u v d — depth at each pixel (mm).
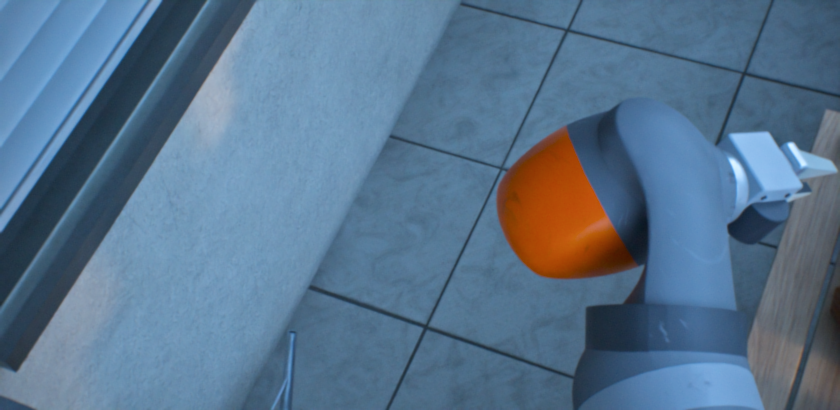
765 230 1108
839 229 1633
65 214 1668
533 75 2768
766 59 2714
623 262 992
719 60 2728
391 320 2479
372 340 2460
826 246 1622
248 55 2018
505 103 2736
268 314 2394
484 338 2431
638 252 986
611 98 2708
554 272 1002
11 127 1545
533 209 985
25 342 1595
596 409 905
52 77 1651
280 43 2111
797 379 2309
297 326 2497
